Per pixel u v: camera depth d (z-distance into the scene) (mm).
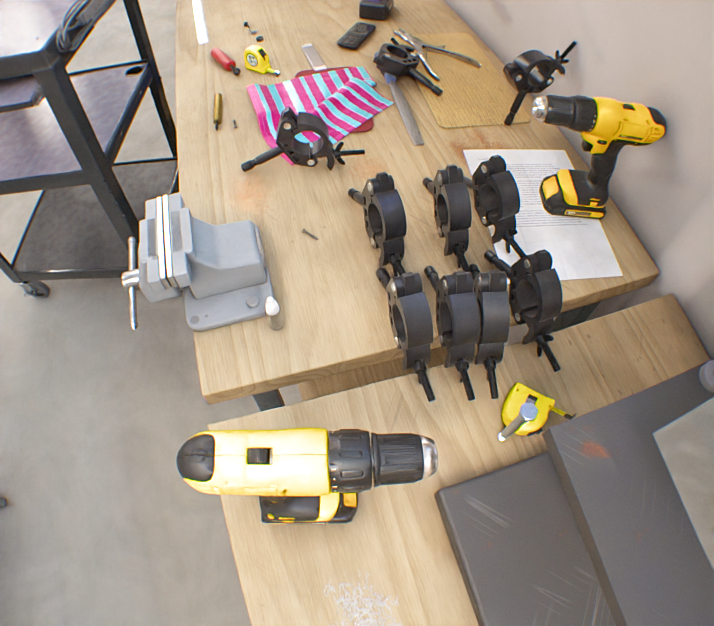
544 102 620
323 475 365
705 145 570
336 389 1384
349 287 708
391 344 662
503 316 571
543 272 592
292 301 695
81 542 1276
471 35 1097
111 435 1468
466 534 502
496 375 639
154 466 1423
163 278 565
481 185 714
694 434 312
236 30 1107
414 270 724
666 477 297
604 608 448
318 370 652
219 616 1194
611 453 308
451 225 676
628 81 680
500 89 967
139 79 1377
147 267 574
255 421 604
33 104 902
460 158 852
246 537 529
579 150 871
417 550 524
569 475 302
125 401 1532
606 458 307
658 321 682
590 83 774
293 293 702
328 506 504
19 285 1770
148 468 1419
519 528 503
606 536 278
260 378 635
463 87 965
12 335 1648
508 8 936
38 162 1199
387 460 374
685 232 656
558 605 454
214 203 792
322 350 657
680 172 633
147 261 578
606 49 702
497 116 916
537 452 584
